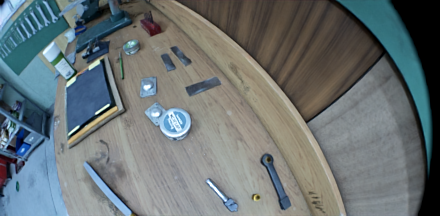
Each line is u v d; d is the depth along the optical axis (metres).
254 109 0.376
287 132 0.289
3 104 0.586
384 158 0.083
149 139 0.359
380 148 0.091
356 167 0.146
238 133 0.364
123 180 0.323
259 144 0.355
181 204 0.308
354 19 0.059
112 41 0.520
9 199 0.830
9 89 0.591
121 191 0.314
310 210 0.284
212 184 0.311
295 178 0.318
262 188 0.317
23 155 1.048
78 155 0.341
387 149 0.077
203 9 0.345
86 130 0.340
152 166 0.337
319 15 0.106
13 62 0.460
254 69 0.294
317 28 0.124
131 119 0.378
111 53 0.485
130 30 0.545
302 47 0.172
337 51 0.116
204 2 0.317
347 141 0.159
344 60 0.112
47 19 0.502
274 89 0.270
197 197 0.313
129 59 0.463
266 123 0.353
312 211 0.276
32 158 1.169
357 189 0.145
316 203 0.255
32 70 0.763
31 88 0.897
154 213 0.299
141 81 0.416
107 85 0.418
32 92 0.942
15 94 0.716
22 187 0.989
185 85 0.414
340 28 0.089
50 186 1.071
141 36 0.516
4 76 0.431
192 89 0.404
